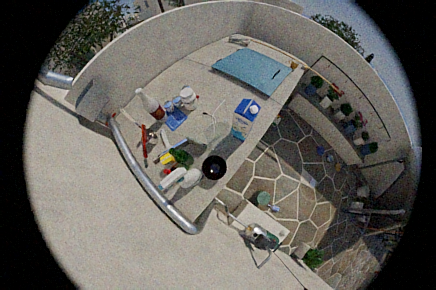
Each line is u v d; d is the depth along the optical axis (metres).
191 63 0.817
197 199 0.525
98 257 0.082
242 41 0.883
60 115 0.162
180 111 0.662
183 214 0.467
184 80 0.749
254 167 1.504
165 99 0.703
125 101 0.705
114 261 0.111
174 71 0.796
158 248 0.280
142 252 0.213
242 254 0.617
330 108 1.255
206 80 0.737
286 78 0.746
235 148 0.590
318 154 1.506
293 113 1.726
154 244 0.284
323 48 0.702
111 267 0.089
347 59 0.541
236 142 0.599
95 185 0.250
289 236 1.193
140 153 0.598
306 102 1.379
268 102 0.669
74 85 0.230
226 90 0.701
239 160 0.573
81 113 0.296
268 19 0.830
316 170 1.441
